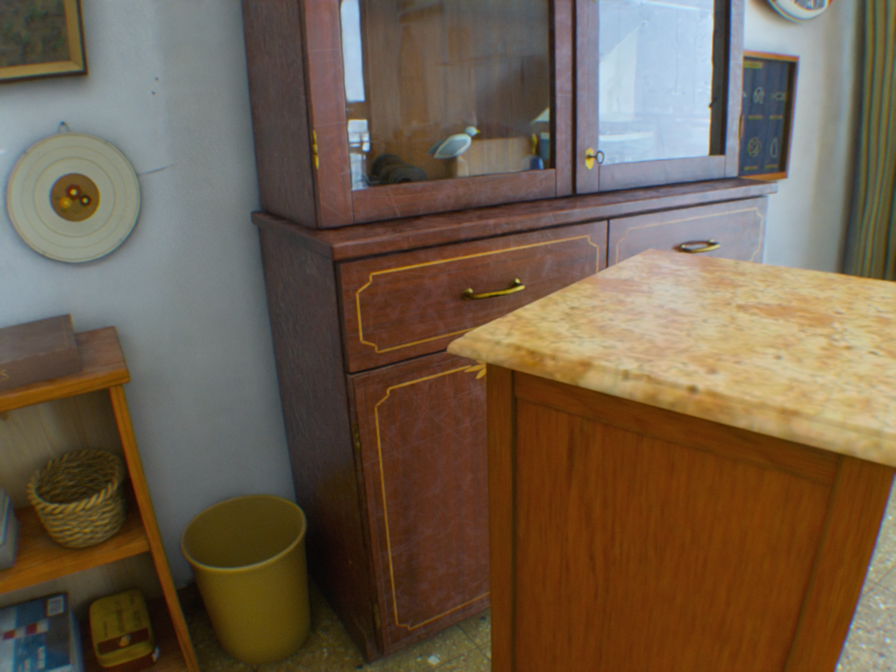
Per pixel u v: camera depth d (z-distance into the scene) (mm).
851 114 2222
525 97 1416
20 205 967
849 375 471
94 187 1028
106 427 1127
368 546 1021
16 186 955
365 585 1075
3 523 938
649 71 1517
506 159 1433
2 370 826
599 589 610
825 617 457
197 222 1145
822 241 2313
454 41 1289
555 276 1076
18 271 1002
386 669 1169
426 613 1128
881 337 543
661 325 598
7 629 1033
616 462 557
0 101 919
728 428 476
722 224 1282
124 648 1050
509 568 669
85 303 1076
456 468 1072
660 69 1488
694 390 467
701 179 1331
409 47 1242
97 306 1088
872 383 455
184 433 1234
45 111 961
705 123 1417
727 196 1246
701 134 1433
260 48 1009
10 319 1014
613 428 549
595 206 1065
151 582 1248
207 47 1070
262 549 1323
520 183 1086
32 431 1056
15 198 959
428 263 939
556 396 573
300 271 1012
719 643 537
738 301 659
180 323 1177
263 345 1276
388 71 1233
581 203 1084
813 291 684
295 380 1171
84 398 1093
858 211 2227
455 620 1168
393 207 974
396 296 926
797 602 479
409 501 1038
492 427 628
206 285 1185
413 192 984
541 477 617
